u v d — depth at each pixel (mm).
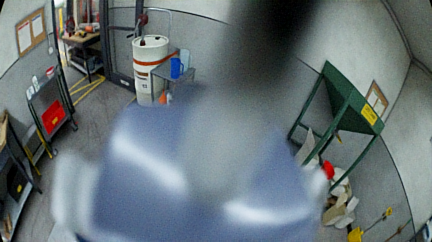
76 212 92
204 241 90
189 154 101
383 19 506
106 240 64
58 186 84
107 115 1768
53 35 692
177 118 168
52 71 737
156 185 109
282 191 135
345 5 799
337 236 1259
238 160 79
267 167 153
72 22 1721
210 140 77
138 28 1573
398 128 714
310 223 118
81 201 93
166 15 1596
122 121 141
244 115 61
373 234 702
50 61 784
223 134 70
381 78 882
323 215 1474
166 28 1701
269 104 57
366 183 1269
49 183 703
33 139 628
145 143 133
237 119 63
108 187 90
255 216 112
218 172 88
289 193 135
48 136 810
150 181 109
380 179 955
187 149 103
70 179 99
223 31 69
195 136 91
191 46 1754
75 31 1963
